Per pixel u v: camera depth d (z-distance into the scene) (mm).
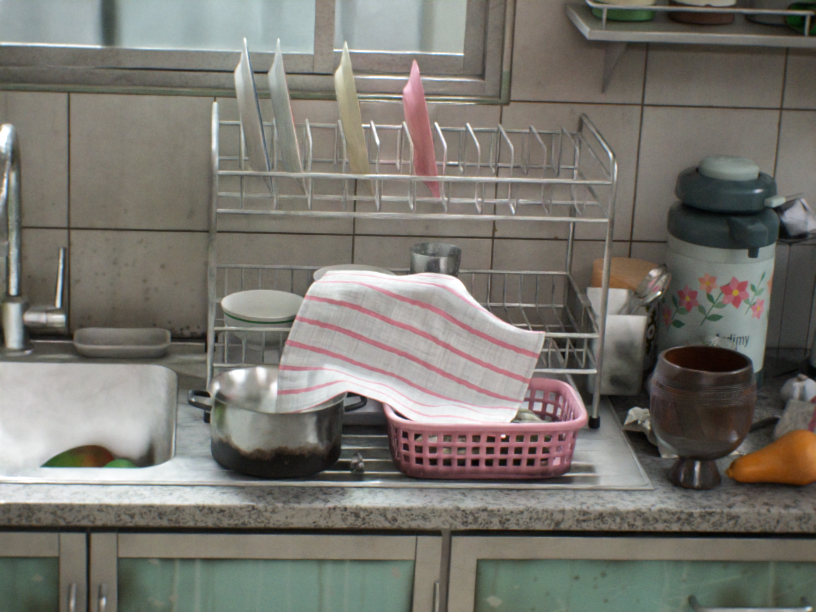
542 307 2975
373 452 2631
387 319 2681
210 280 2638
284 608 2533
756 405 2868
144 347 2902
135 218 2954
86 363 2889
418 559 2523
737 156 3002
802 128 2998
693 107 2975
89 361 2897
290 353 2661
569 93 2952
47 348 2939
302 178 2660
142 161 2930
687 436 2525
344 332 2673
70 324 2995
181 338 3014
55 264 2965
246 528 2517
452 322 2687
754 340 2874
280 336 2672
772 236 2838
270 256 2989
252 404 2658
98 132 2911
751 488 2587
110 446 2922
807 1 2787
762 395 2907
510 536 2526
